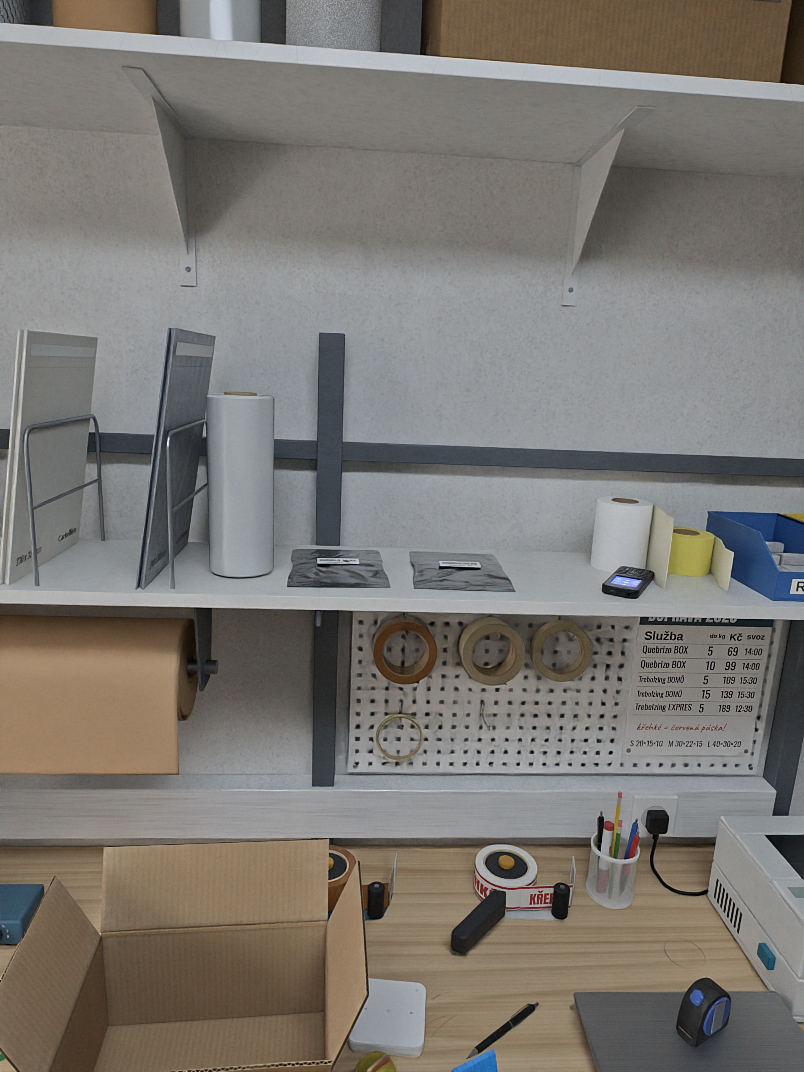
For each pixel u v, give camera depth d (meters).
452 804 1.284
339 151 1.068
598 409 1.185
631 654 1.275
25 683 0.985
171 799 1.246
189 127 1.004
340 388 1.110
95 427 1.089
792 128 0.901
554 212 1.108
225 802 1.254
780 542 1.155
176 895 0.935
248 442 0.923
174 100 0.901
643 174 1.103
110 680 0.993
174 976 0.950
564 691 1.304
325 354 1.096
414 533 1.215
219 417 0.915
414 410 1.166
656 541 1.059
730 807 1.323
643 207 1.115
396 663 1.250
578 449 1.199
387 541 1.216
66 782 1.249
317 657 1.213
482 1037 0.969
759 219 1.130
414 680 1.187
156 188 1.065
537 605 0.929
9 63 0.808
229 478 0.930
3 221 1.062
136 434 1.122
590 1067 0.934
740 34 0.801
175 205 1.072
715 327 1.166
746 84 0.807
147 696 1.000
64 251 1.077
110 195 1.063
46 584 0.908
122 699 0.998
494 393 1.168
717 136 0.942
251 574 0.966
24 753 1.007
